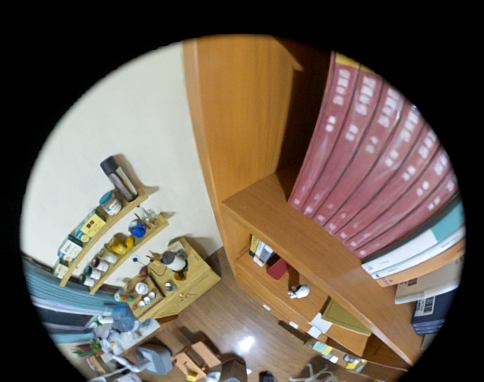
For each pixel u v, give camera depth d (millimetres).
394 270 77
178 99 296
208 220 1271
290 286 395
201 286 1283
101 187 352
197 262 1022
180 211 913
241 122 88
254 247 368
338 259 124
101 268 484
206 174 125
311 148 90
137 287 760
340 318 282
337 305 322
